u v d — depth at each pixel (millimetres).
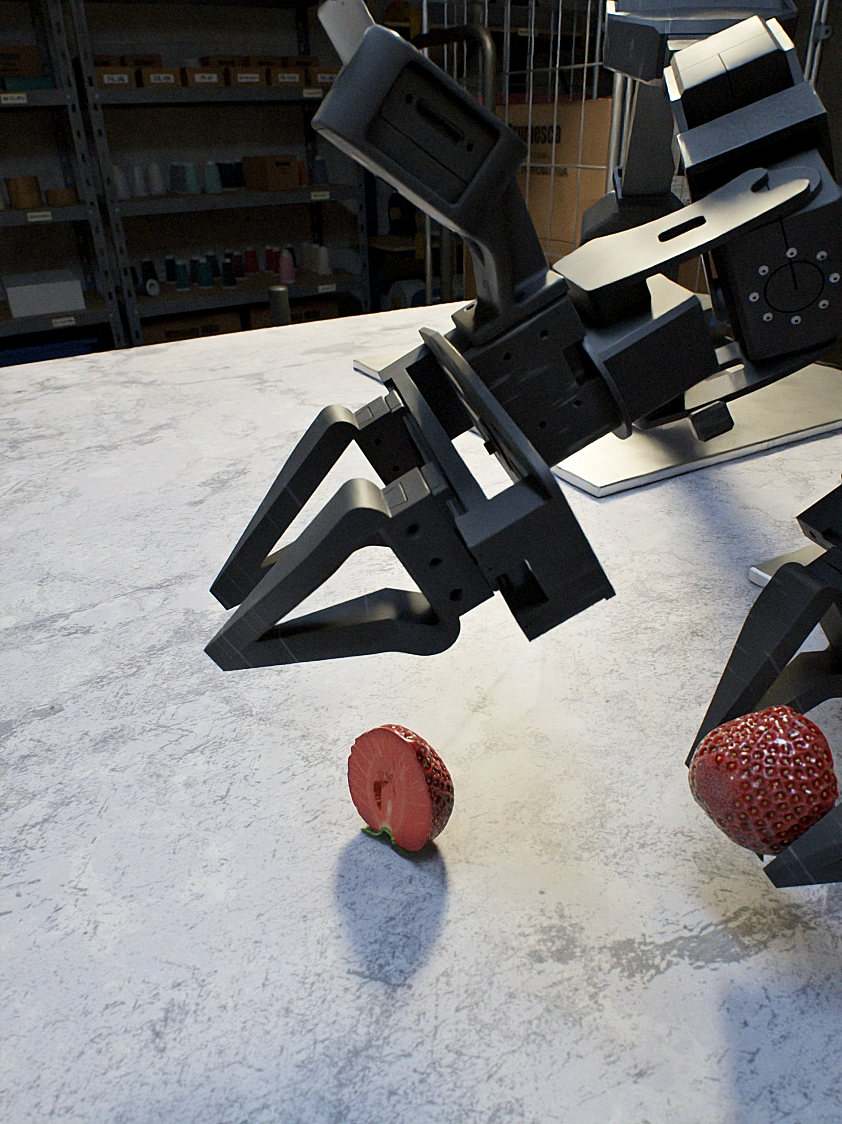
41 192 2822
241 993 240
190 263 3115
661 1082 215
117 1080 217
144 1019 233
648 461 590
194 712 360
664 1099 211
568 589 184
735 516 527
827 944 250
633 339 223
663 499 553
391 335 1005
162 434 693
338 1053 224
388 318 1095
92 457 647
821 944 250
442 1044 226
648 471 573
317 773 324
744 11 389
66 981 244
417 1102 212
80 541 513
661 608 429
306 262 3431
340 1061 222
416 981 243
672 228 226
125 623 426
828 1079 213
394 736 276
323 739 342
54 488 592
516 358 217
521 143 183
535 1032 228
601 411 230
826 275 220
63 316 2685
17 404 783
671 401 252
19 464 638
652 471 573
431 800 269
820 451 629
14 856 288
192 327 3037
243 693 371
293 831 297
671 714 352
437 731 346
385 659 393
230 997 239
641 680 374
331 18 176
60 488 592
